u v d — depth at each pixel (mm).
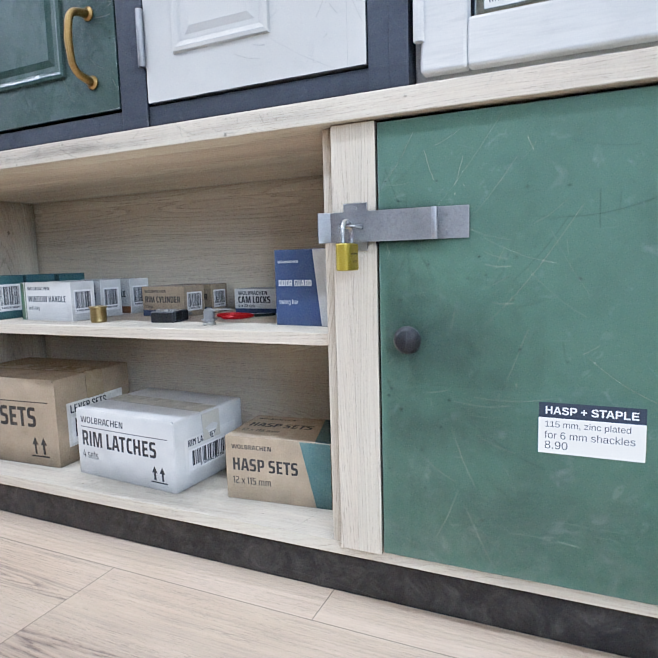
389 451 726
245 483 939
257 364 1230
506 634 733
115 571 913
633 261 586
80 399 1155
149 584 873
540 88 591
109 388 1232
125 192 1283
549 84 587
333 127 704
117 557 957
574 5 580
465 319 665
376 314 711
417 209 666
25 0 879
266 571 894
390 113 661
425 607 787
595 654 691
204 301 1162
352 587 832
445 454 696
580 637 704
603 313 603
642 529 613
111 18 819
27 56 892
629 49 585
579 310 613
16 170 959
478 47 624
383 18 657
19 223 1420
